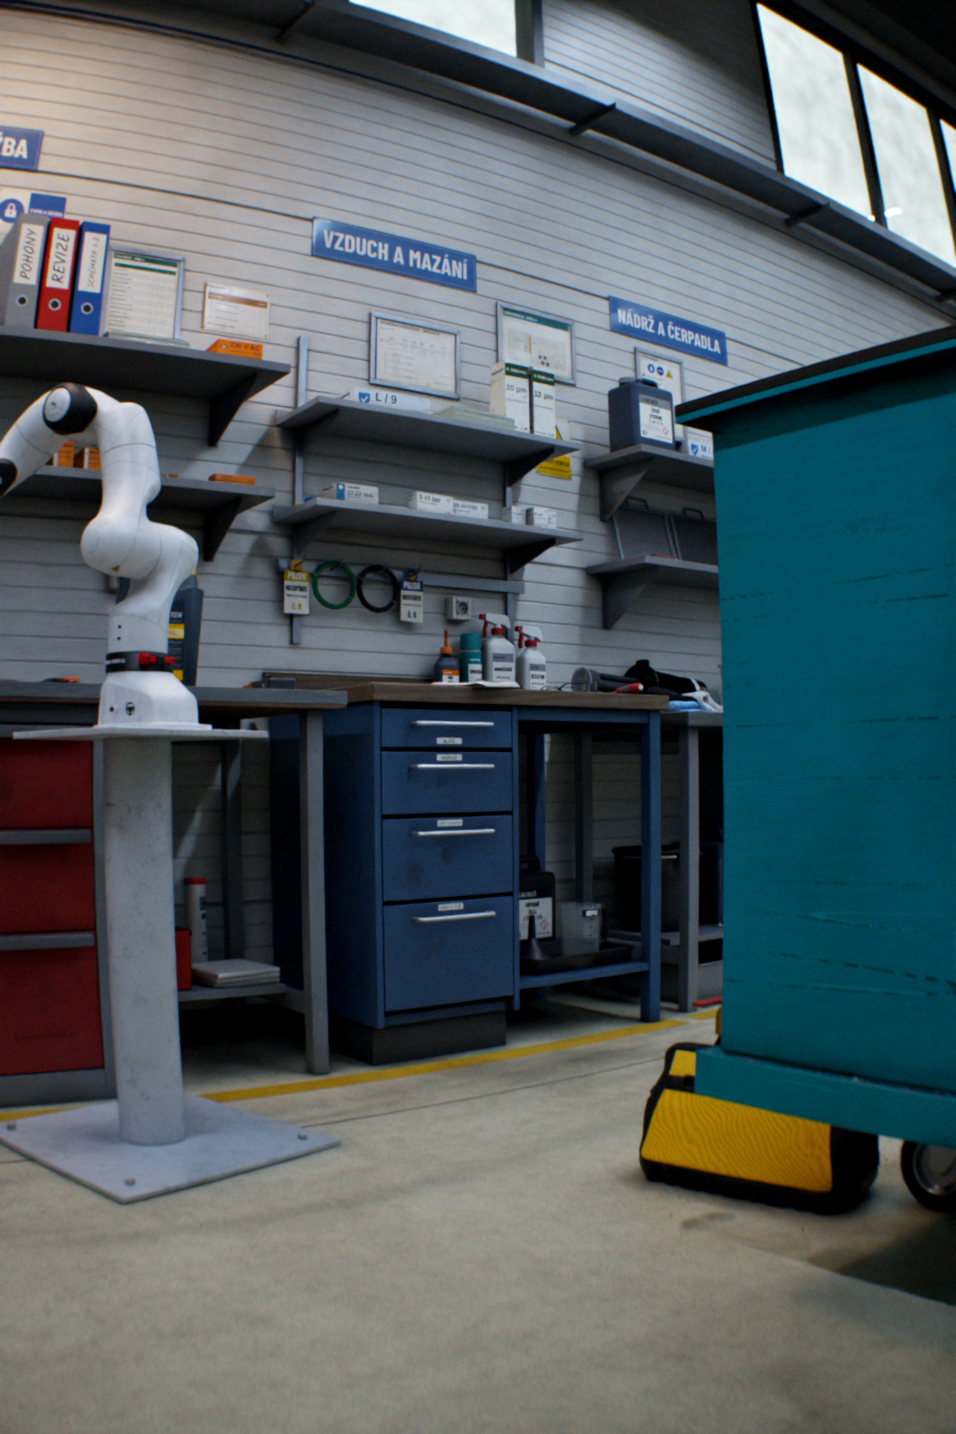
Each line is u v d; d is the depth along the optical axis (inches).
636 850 142.47
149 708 78.93
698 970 136.49
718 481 57.31
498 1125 89.04
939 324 209.85
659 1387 45.54
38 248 100.23
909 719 48.19
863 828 50.11
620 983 145.35
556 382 151.52
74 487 108.81
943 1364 44.10
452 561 141.09
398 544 136.82
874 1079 49.17
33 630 111.76
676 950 133.04
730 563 56.73
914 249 191.61
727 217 173.97
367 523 128.59
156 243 119.40
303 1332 51.70
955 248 222.52
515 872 116.64
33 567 111.82
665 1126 74.14
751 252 176.74
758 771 55.22
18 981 89.28
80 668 114.61
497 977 114.95
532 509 138.61
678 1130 73.39
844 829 50.97
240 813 120.63
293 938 120.78
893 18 208.13
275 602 127.67
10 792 89.75
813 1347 48.01
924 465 47.30
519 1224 67.38
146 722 79.03
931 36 217.74
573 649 151.35
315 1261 61.11
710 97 174.37
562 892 149.10
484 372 144.77
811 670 52.65
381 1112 92.75
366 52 133.55
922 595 47.61
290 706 103.00
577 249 154.82
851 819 50.67
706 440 167.49
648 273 162.58
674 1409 43.34
